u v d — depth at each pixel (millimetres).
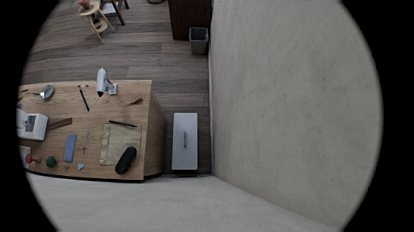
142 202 400
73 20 2095
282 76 344
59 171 803
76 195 419
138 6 2195
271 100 397
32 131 781
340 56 190
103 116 911
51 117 893
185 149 1267
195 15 1674
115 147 860
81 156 836
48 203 284
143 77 1836
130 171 828
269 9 387
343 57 185
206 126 1693
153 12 2162
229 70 864
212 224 250
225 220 268
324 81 223
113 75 1829
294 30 291
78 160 828
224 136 989
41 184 499
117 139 874
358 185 157
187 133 1306
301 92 280
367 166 148
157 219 272
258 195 462
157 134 1243
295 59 294
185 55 1952
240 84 662
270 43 395
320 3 212
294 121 302
